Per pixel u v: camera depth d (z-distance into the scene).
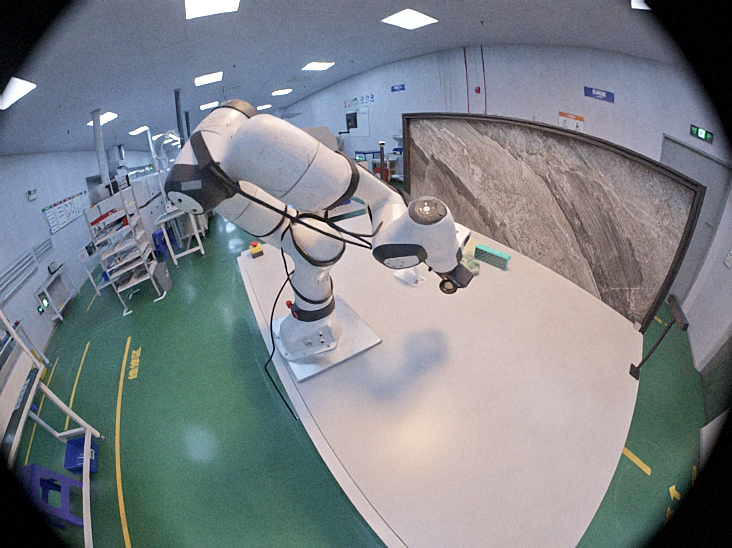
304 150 0.293
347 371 0.673
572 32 0.861
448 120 1.230
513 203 1.102
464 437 0.460
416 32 2.351
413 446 0.465
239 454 0.972
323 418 0.548
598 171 0.595
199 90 3.649
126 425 0.918
